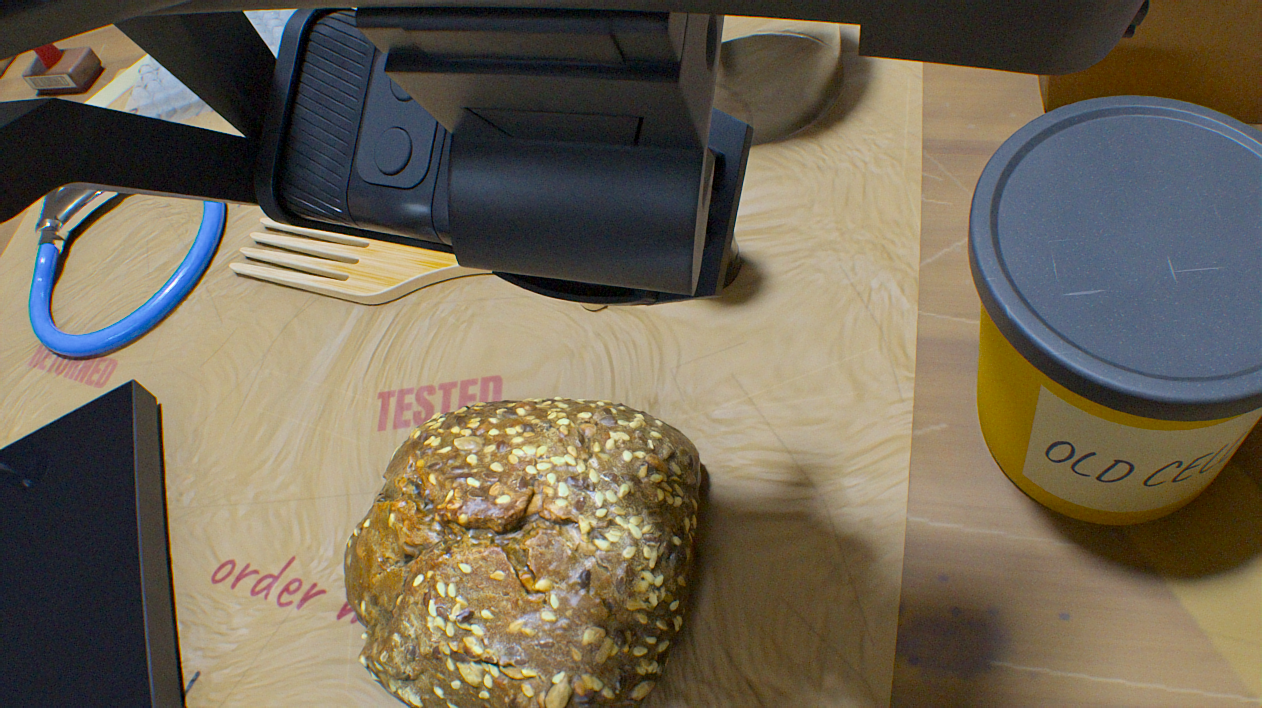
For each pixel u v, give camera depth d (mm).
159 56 124
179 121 481
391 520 273
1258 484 251
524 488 261
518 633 250
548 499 260
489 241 73
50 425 355
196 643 308
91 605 304
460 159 70
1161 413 190
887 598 263
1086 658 240
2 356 418
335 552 314
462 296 361
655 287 75
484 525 258
